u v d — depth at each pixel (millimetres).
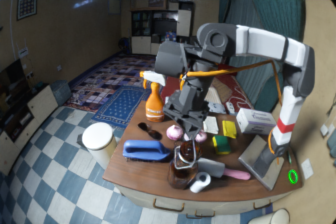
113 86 2281
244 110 550
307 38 389
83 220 636
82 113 1662
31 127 1123
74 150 1176
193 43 3440
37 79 1380
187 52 218
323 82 321
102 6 2380
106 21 2850
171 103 274
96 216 701
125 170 381
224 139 470
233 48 167
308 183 334
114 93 2083
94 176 993
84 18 2004
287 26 530
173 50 208
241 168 388
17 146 824
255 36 146
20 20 521
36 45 1119
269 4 637
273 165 360
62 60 1881
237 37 153
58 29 1459
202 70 211
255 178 347
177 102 281
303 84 142
